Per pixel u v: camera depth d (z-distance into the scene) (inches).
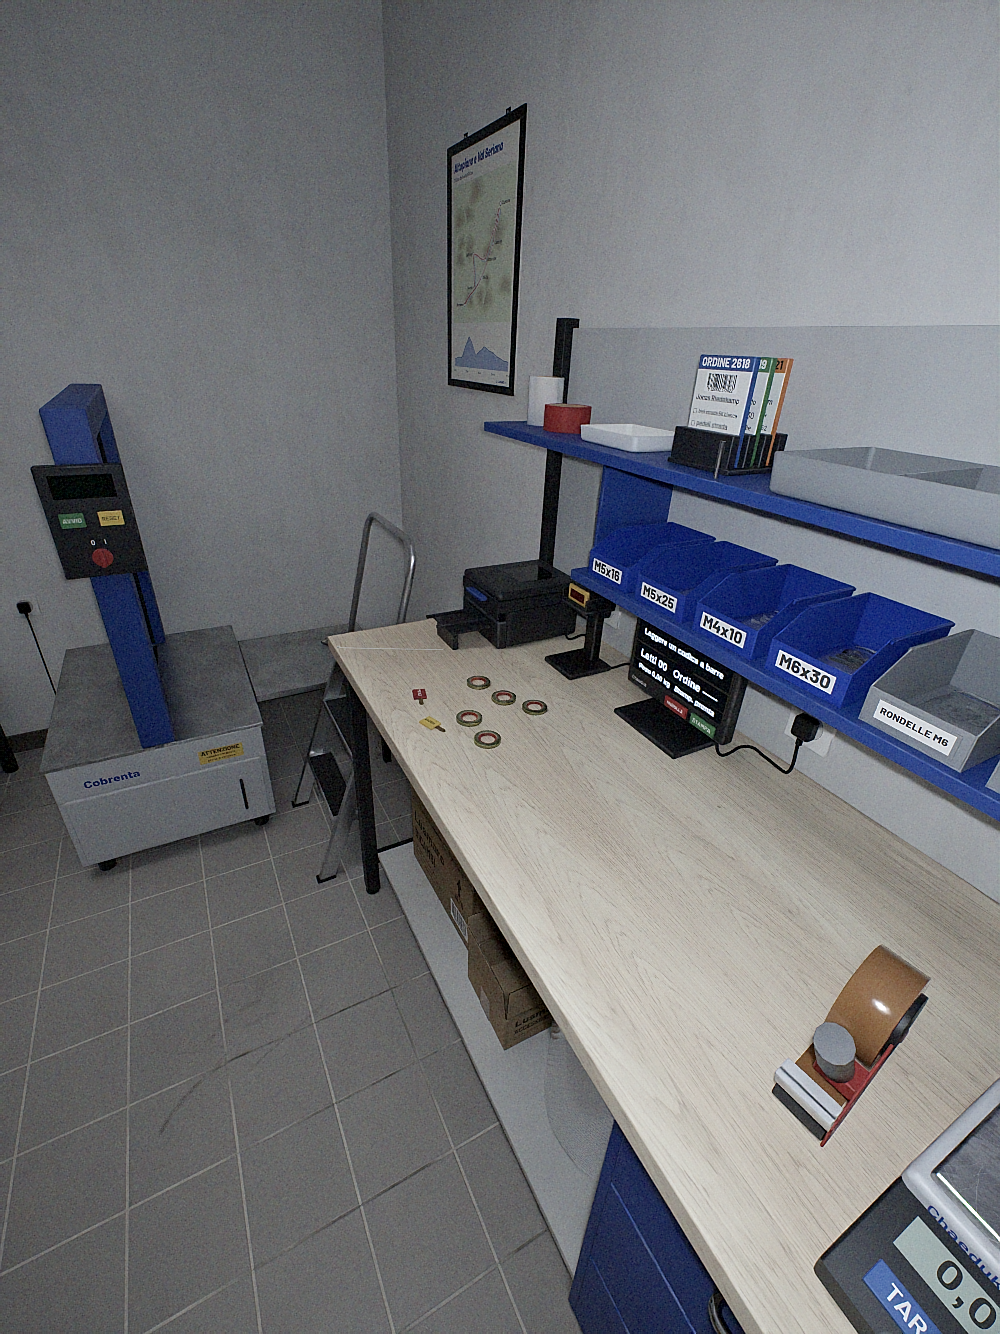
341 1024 60.05
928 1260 17.85
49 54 66.52
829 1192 20.80
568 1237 41.32
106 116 70.61
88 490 55.42
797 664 30.84
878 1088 23.86
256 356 88.27
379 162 85.06
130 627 63.40
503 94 58.94
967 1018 26.59
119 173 73.19
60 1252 44.39
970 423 29.23
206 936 68.20
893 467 32.30
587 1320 36.19
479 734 44.03
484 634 58.46
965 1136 19.98
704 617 35.88
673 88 41.86
